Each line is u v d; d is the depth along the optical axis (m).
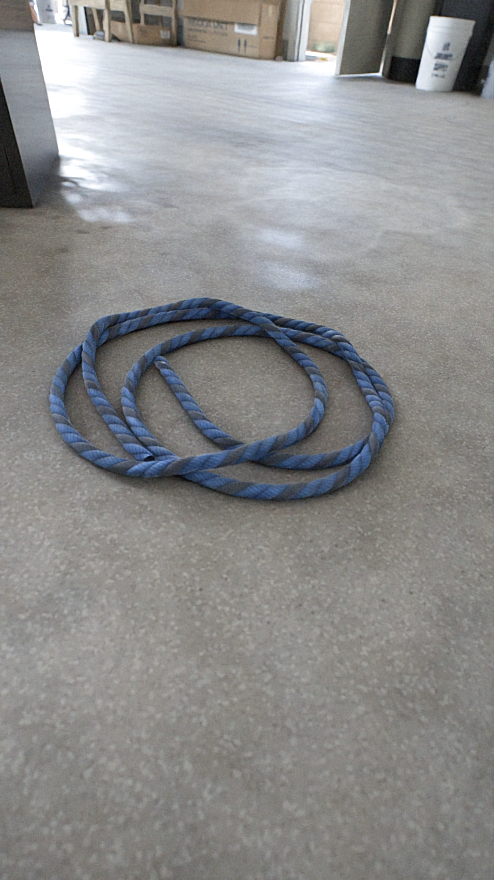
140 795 0.185
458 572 0.277
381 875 0.173
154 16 4.692
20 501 0.287
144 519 0.286
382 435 0.335
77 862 0.169
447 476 0.338
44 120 0.822
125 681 0.216
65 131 1.109
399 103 2.335
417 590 0.265
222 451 0.304
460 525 0.304
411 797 0.192
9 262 0.541
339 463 0.330
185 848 0.174
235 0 4.117
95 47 3.272
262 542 0.281
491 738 0.211
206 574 0.261
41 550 0.263
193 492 0.305
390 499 0.316
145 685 0.215
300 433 0.338
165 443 0.337
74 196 0.746
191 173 0.922
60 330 0.440
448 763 0.202
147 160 0.970
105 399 0.354
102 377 0.390
